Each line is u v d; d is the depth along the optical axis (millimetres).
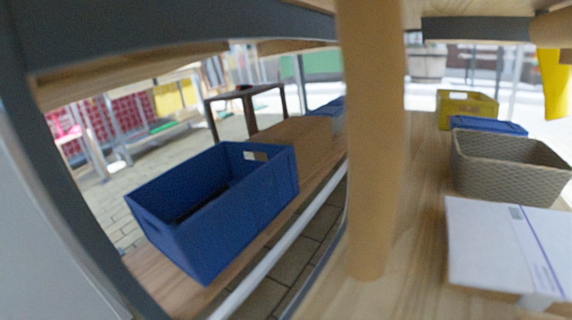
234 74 6666
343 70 242
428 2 514
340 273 403
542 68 519
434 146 821
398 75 211
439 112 926
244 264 491
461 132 630
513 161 545
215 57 2639
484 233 336
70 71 282
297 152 745
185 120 2303
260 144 682
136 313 519
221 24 349
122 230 921
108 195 1303
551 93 520
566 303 183
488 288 251
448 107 892
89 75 308
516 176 400
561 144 919
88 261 463
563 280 199
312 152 830
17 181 268
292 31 529
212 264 433
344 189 972
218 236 440
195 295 411
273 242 750
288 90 3697
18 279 265
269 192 569
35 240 298
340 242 477
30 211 291
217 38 350
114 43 216
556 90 503
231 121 2597
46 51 154
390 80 212
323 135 884
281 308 520
